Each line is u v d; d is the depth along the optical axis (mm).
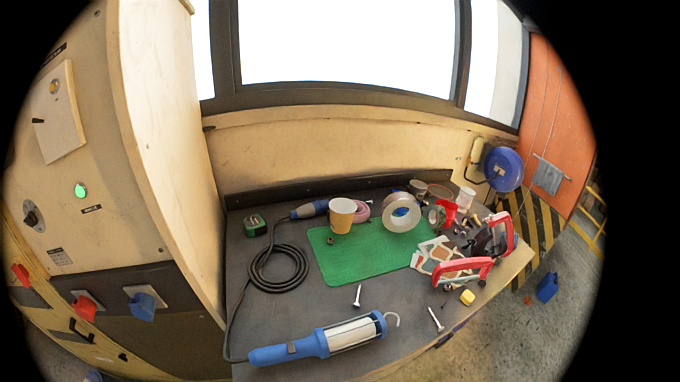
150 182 241
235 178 777
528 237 1104
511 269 494
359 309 463
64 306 306
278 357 336
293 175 839
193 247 395
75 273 291
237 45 496
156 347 530
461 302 440
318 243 643
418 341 379
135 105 188
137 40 152
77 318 349
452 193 911
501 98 1074
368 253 604
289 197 831
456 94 768
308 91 636
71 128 147
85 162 195
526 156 1012
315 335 362
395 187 940
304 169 835
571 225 1806
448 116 819
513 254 547
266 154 755
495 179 959
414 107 755
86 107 153
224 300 553
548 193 855
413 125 826
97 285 311
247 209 803
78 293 296
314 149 793
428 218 700
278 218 721
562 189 708
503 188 914
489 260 411
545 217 910
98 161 205
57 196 194
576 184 560
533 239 1049
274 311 465
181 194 368
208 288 437
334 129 761
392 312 413
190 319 458
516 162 780
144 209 278
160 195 272
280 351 342
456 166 1061
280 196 817
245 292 506
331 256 599
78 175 199
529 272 1083
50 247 229
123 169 230
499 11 566
